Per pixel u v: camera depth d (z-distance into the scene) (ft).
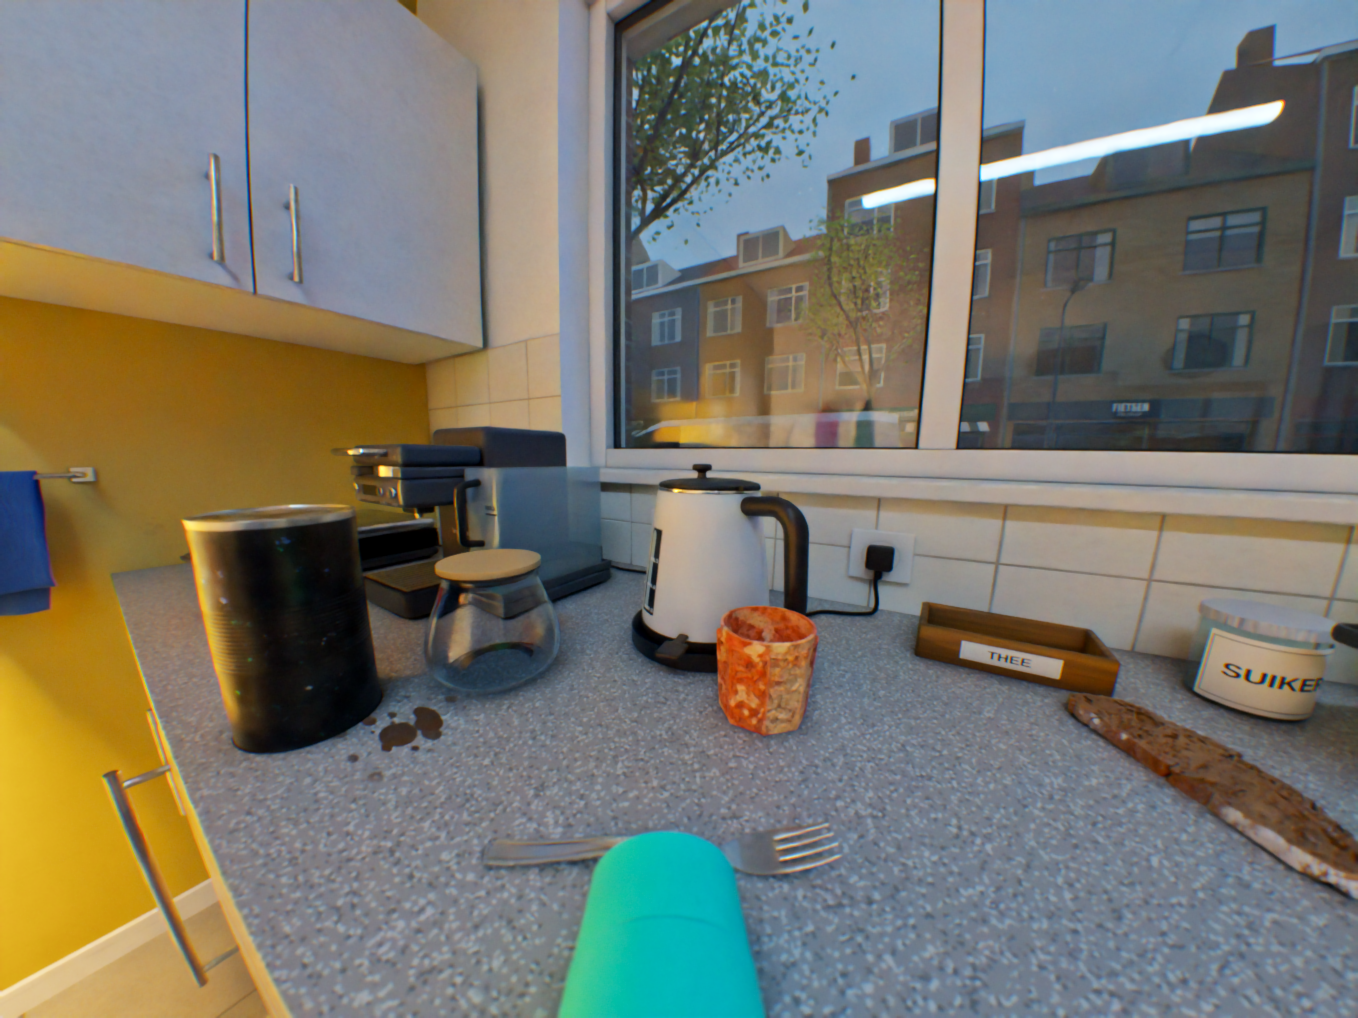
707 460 2.594
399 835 0.707
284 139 1.913
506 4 2.621
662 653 1.216
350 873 0.628
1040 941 0.530
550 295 2.741
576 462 3.003
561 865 0.665
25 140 1.260
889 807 0.789
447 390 3.529
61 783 2.016
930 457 1.954
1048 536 1.542
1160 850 0.656
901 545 1.794
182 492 2.426
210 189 1.644
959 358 1.837
